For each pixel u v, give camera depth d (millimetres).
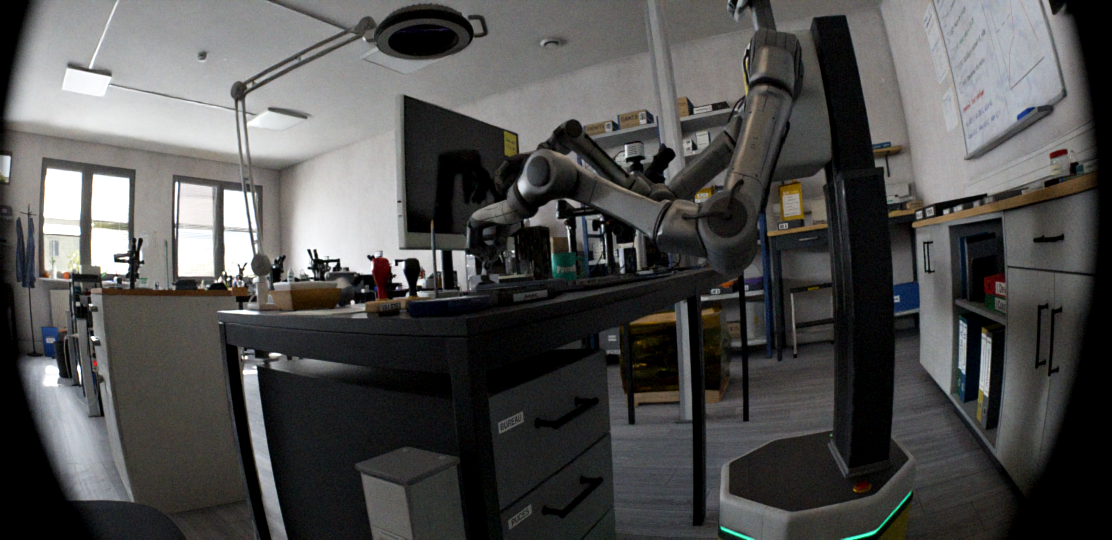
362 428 692
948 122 2411
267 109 5152
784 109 888
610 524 881
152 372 1348
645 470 1963
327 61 4336
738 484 1094
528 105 5567
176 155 6100
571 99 5319
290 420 792
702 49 4669
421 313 611
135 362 1291
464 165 1431
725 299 4438
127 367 1255
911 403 1879
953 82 2147
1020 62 1213
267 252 7535
